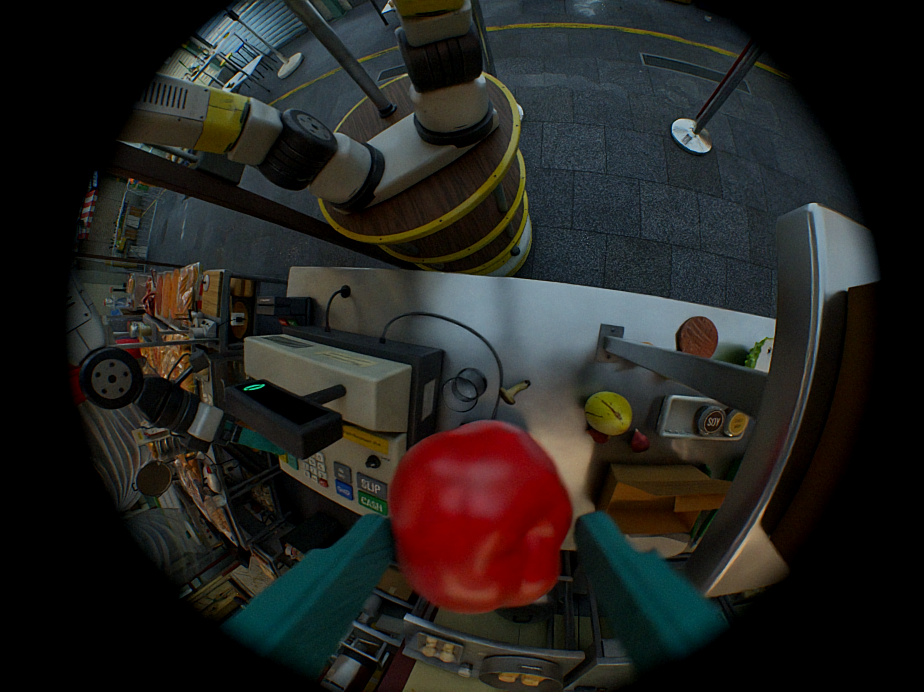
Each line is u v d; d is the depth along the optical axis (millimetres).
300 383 310
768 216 899
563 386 420
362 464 358
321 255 1660
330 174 388
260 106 218
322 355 335
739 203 959
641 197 1134
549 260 1277
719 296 1034
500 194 554
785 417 53
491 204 669
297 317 518
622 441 392
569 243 1248
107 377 101
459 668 575
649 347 228
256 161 273
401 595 1229
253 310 1410
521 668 468
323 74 1762
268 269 1845
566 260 1255
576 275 1244
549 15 1163
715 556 58
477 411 459
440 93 319
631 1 948
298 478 409
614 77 1103
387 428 311
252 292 1391
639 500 378
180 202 2852
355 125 528
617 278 1190
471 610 51
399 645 774
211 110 158
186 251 2562
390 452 343
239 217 2033
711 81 896
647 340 382
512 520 64
